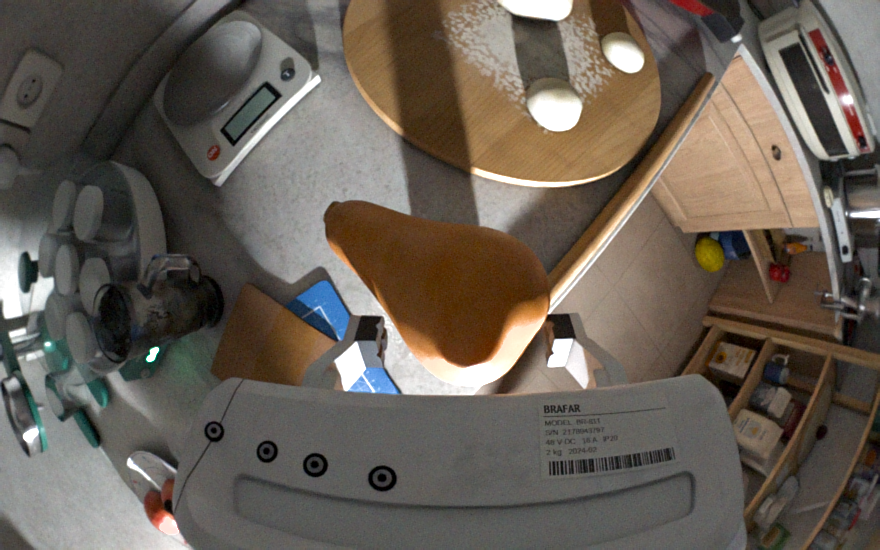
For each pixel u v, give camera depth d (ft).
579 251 1.103
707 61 1.229
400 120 1.008
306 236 1.047
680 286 4.595
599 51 1.080
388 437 0.311
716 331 4.348
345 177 1.050
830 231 1.586
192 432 0.278
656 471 0.256
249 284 0.996
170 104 0.819
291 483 0.264
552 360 0.471
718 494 0.213
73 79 0.363
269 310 1.023
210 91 0.848
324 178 1.040
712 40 1.234
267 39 0.881
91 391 0.838
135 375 0.821
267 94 0.907
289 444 0.297
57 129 0.423
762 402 2.845
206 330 1.012
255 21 0.860
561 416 0.320
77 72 0.362
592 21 1.067
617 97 1.103
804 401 2.659
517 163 1.068
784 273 2.972
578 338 0.441
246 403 0.331
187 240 0.977
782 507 1.514
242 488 0.256
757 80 1.432
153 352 0.876
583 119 1.089
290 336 1.035
